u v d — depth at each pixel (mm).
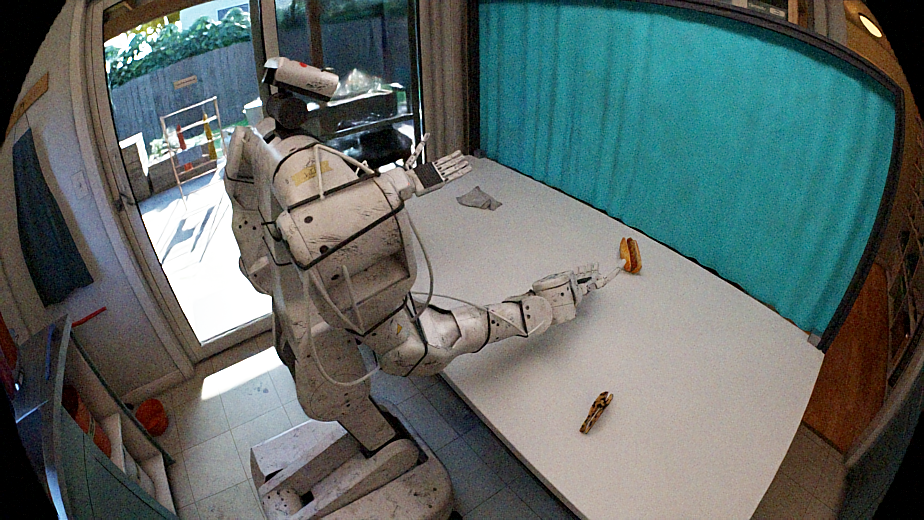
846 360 1636
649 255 1218
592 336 939
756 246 980
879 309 1942
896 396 808
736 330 916
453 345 703
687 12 866
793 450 1280
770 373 779
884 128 481
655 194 1239
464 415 1671
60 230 980
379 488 1027
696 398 757
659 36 974
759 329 909
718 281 1095
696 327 939
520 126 1670
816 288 821
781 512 1044
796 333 877
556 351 905
